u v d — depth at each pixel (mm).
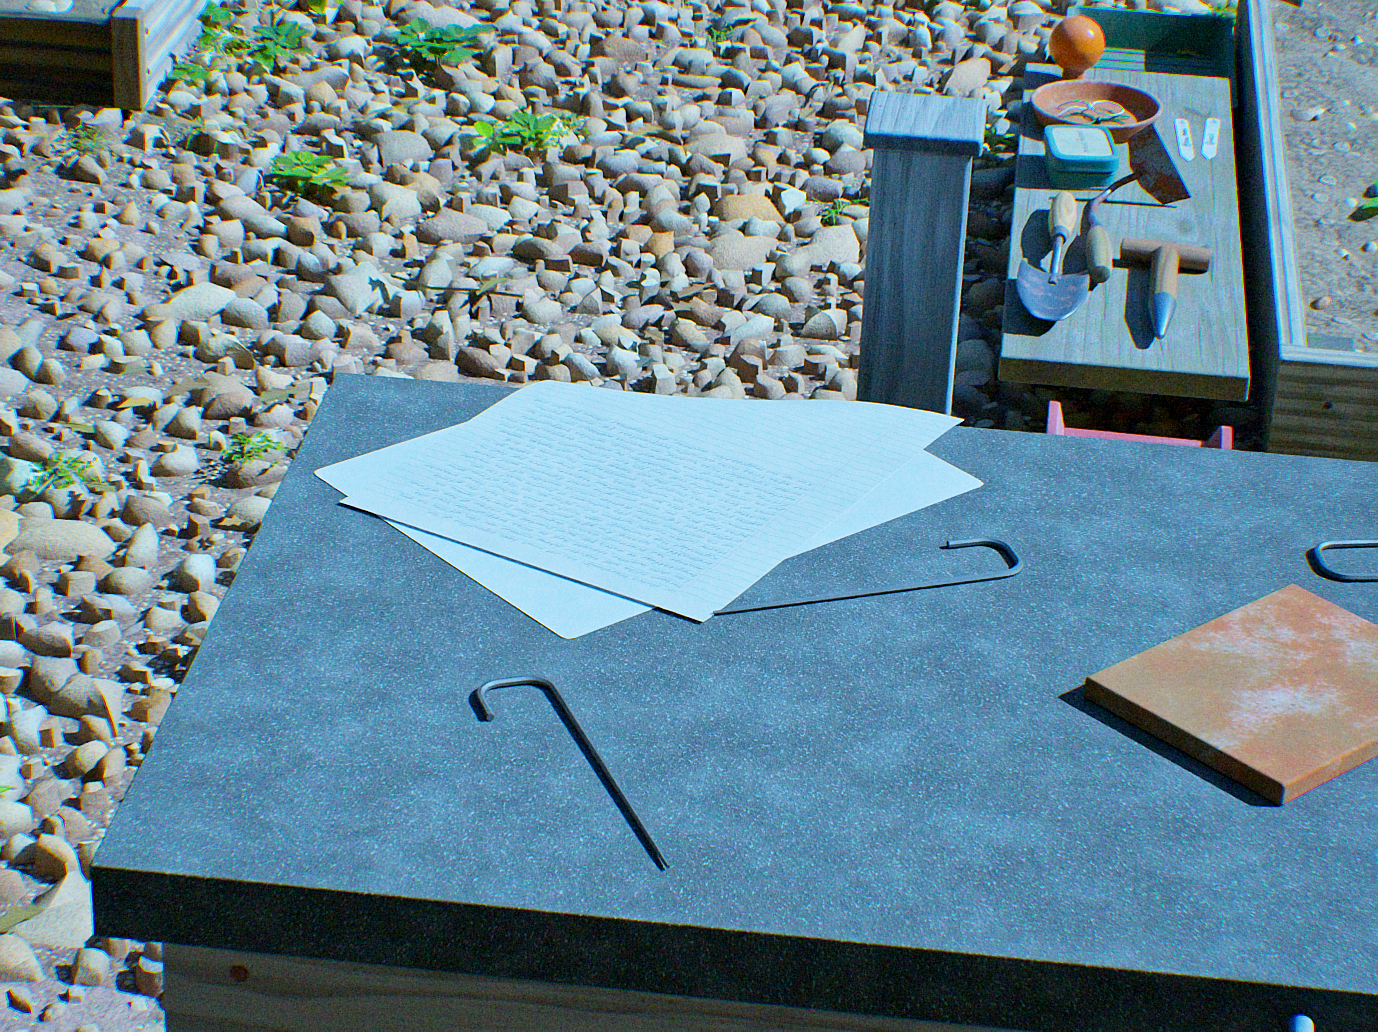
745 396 3252
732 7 4214
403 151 3745
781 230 3600
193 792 1463
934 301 1915
